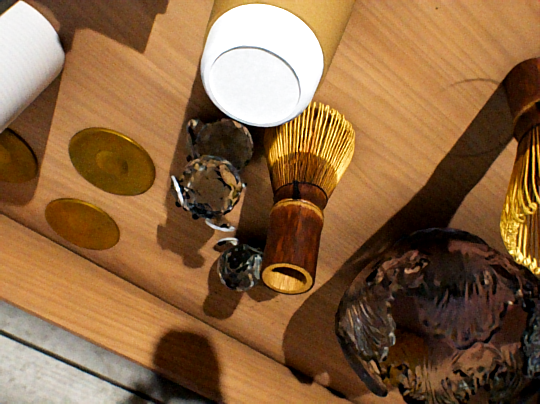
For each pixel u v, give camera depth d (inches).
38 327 18.05
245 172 14.74
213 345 21.25
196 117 13.55
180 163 14.91
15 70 11.13
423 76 11.56
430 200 14.32
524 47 10.68
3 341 17.12
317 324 20.25
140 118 13.90
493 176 13.32
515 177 8.71
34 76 11.70
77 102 13.86
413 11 10.52
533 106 9.78
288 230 10.21
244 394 21.11
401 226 15.29
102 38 12.25
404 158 13.38
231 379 21.04
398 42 11.07
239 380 21.27
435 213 14.66
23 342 17.71
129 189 16.08
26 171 16.29
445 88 11.69
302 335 21.09
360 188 14.43
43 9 11.94
